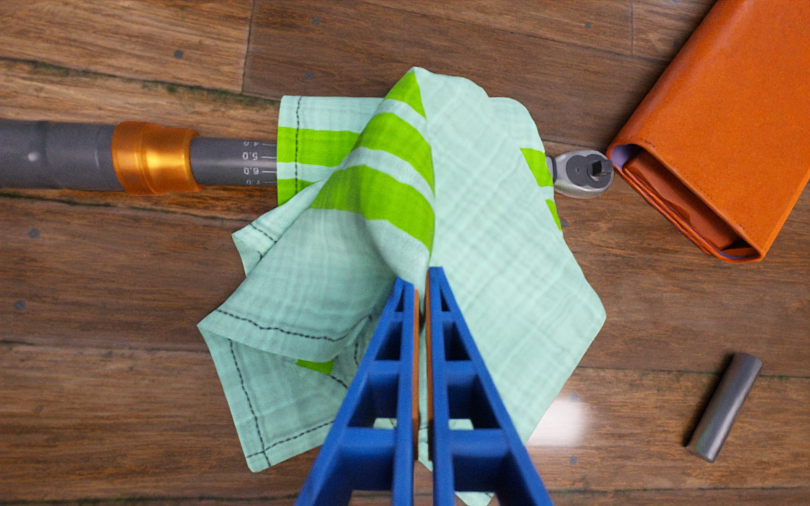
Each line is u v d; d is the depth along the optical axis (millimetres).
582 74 207
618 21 215
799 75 200
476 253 165
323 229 132
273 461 156
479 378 74
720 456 195
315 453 161
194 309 159
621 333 193
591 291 170
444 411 68
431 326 86
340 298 132
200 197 164
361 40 186
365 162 115
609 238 198
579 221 196
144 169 137
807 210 224
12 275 148
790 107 196
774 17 201
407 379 74
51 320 149
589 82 207
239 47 175
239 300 141
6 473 141
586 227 196
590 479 181
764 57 197
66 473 144
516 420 166
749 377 190
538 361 170
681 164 180
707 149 183
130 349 153
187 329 157
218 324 138
